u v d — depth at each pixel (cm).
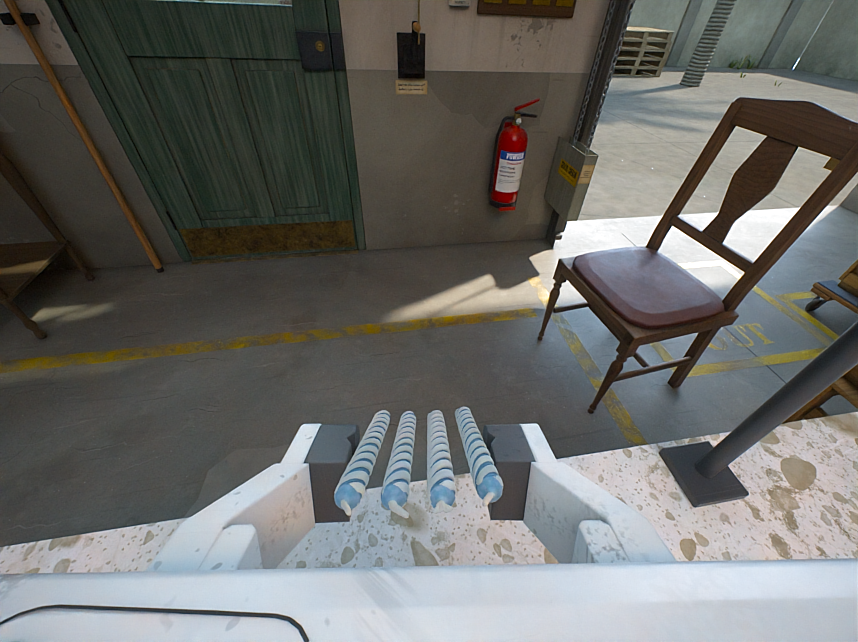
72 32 131.4
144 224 181.3
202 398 135.6
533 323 173.8
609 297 117.9
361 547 32.5
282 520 7.6
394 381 145.1
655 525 34.9
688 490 36.6
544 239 233.1
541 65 167.3
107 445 120.8
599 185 303.1
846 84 761.7
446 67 160.7
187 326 162.8
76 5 127.2
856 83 777.7
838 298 174.8
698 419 137.8
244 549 5.9
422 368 150.6
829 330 178.7
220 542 6.0
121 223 178.9
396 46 152.2
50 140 151.4
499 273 203.2
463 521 34.5
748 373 156.0
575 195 182.9
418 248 218.9
